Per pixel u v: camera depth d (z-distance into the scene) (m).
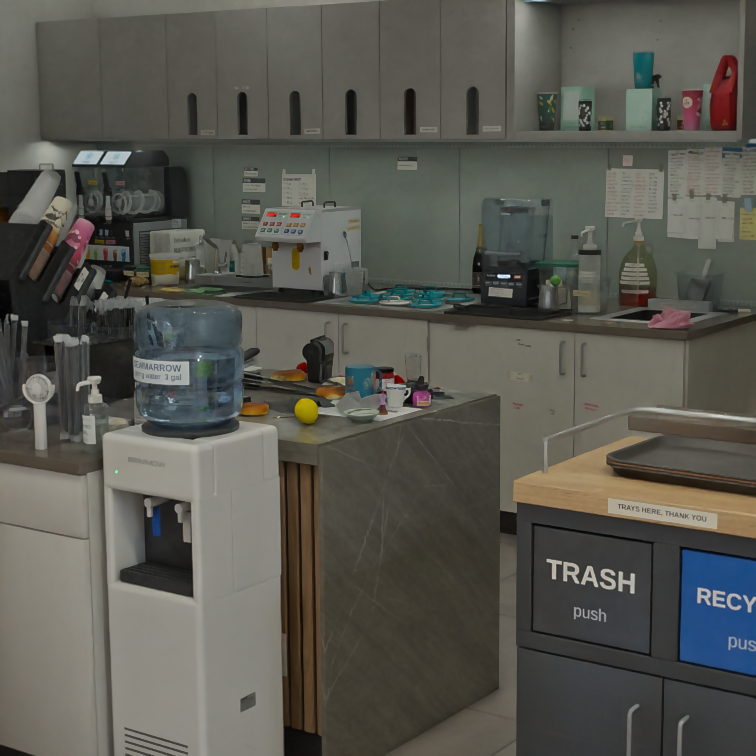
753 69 6.169
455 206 7.429
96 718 3.885
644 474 2.779
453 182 7.417
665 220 6.817
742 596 2.579
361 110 7.157
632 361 6.036
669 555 2.643
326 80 7.248
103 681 3.890
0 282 4.761
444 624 4.446
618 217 6.946
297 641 4.066
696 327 6.006
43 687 3.955
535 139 6.659
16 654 3.998
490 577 4.638
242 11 7.477
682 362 5.916
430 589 4.368
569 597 2.771
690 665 2.649
